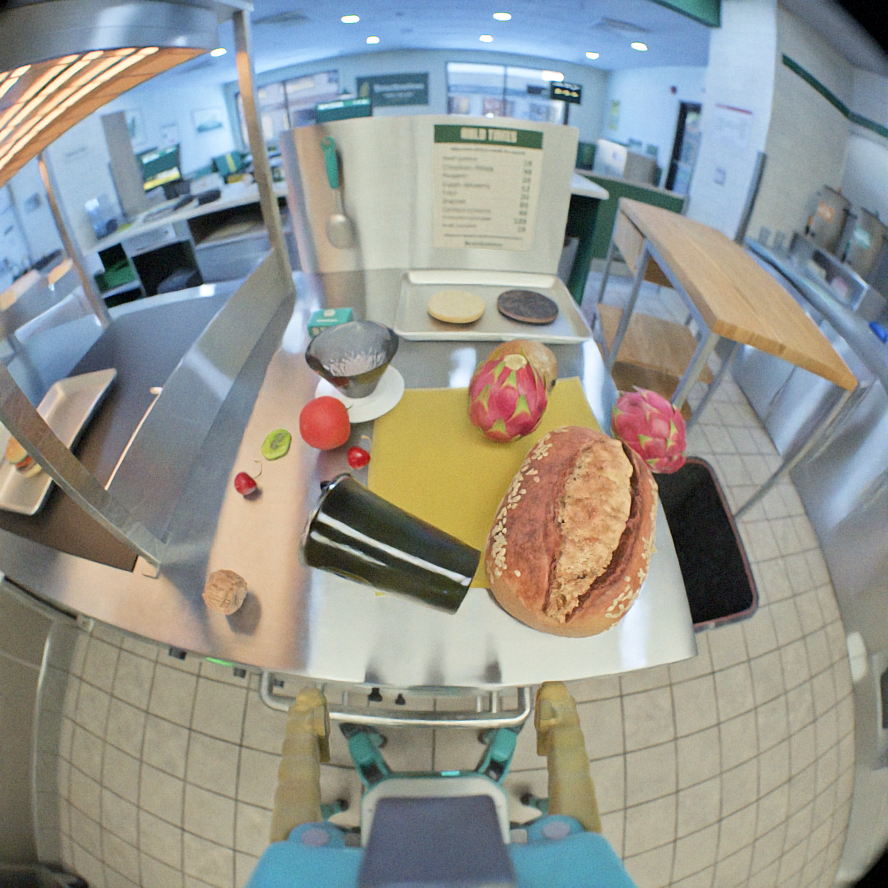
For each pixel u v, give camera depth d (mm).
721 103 1135
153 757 774
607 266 1388
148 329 683
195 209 1620
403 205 655
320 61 4487
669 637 288
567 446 333
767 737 695
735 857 391
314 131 522
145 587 328
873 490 782
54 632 878
